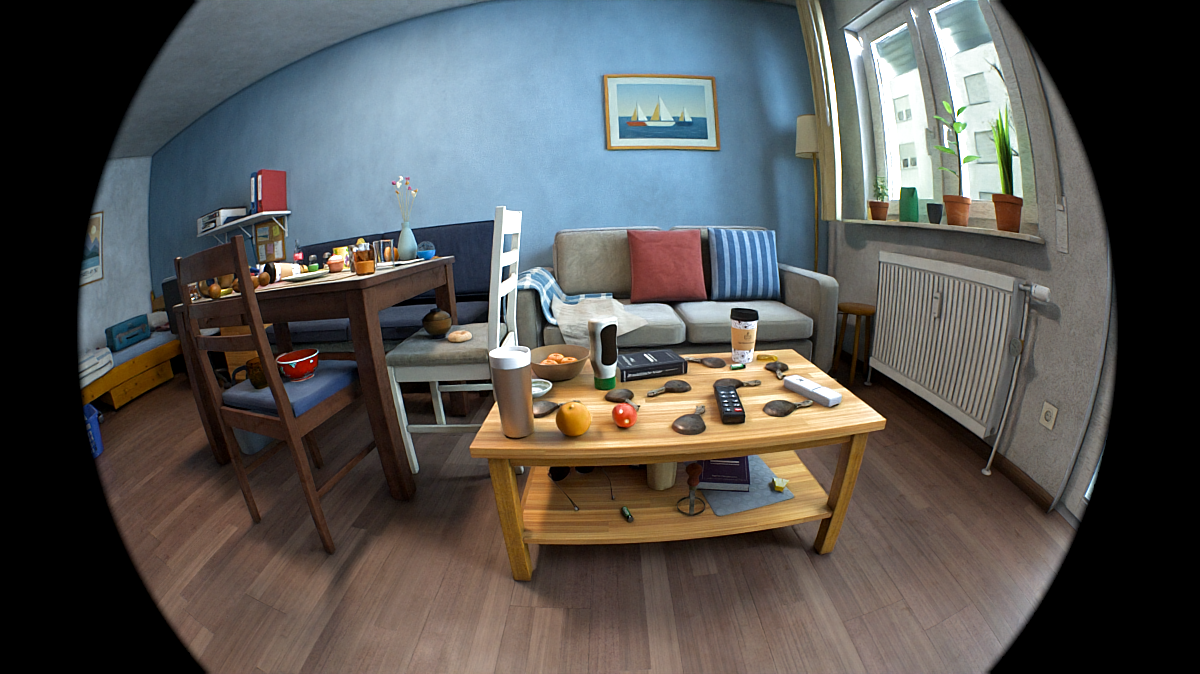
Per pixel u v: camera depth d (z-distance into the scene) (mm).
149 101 1224
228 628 490
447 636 699
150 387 1879
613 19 2102
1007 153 793
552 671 629
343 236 2469
